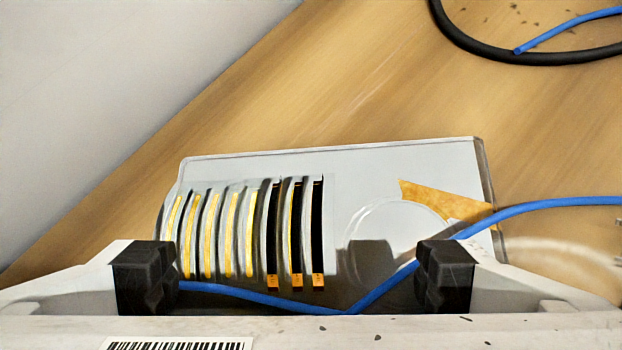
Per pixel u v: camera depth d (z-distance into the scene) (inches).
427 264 3.74
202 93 7.50
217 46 7.40
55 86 5.55
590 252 5.23
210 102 7.37
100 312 3.17
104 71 5.99
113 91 6.32
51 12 4.93
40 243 6.68
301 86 7.19
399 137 6.42
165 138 7.19
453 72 6.79
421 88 6.75
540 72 6.51
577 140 5.91
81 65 5.66
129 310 3.34
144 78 6.62
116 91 6.36
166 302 3.76
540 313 2.04
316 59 7.40
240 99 7.29
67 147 6.31
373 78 7.00
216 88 7.50
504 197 5.73
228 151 6.85
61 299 2.86
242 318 1.97
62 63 5.43
